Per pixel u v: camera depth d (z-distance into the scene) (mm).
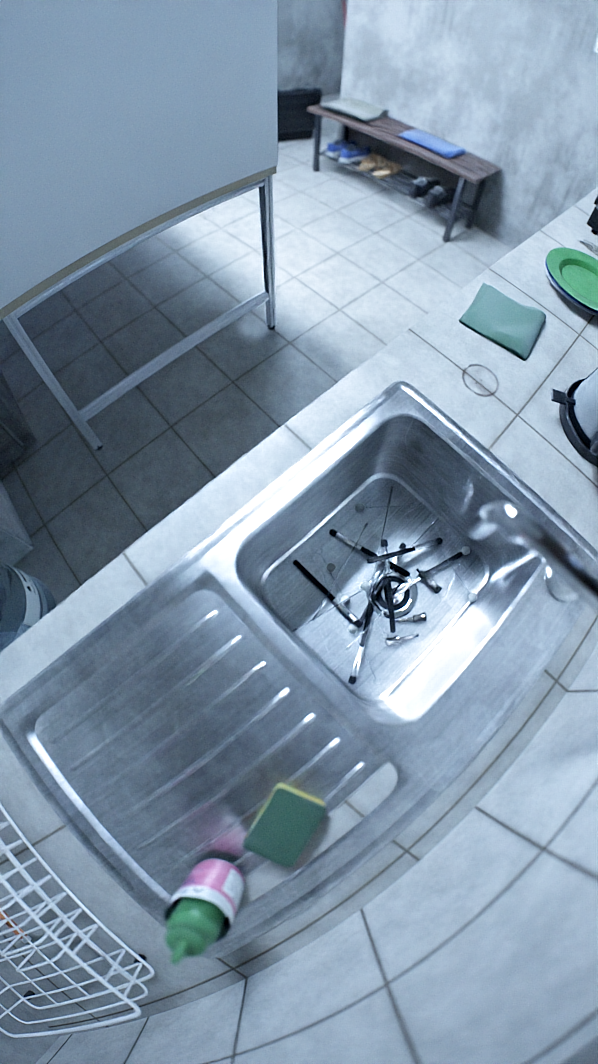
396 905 298
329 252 2124
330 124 3047
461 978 140
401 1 1548
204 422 1613
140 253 2114
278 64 2865
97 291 1969
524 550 630
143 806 394
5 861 310
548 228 990
